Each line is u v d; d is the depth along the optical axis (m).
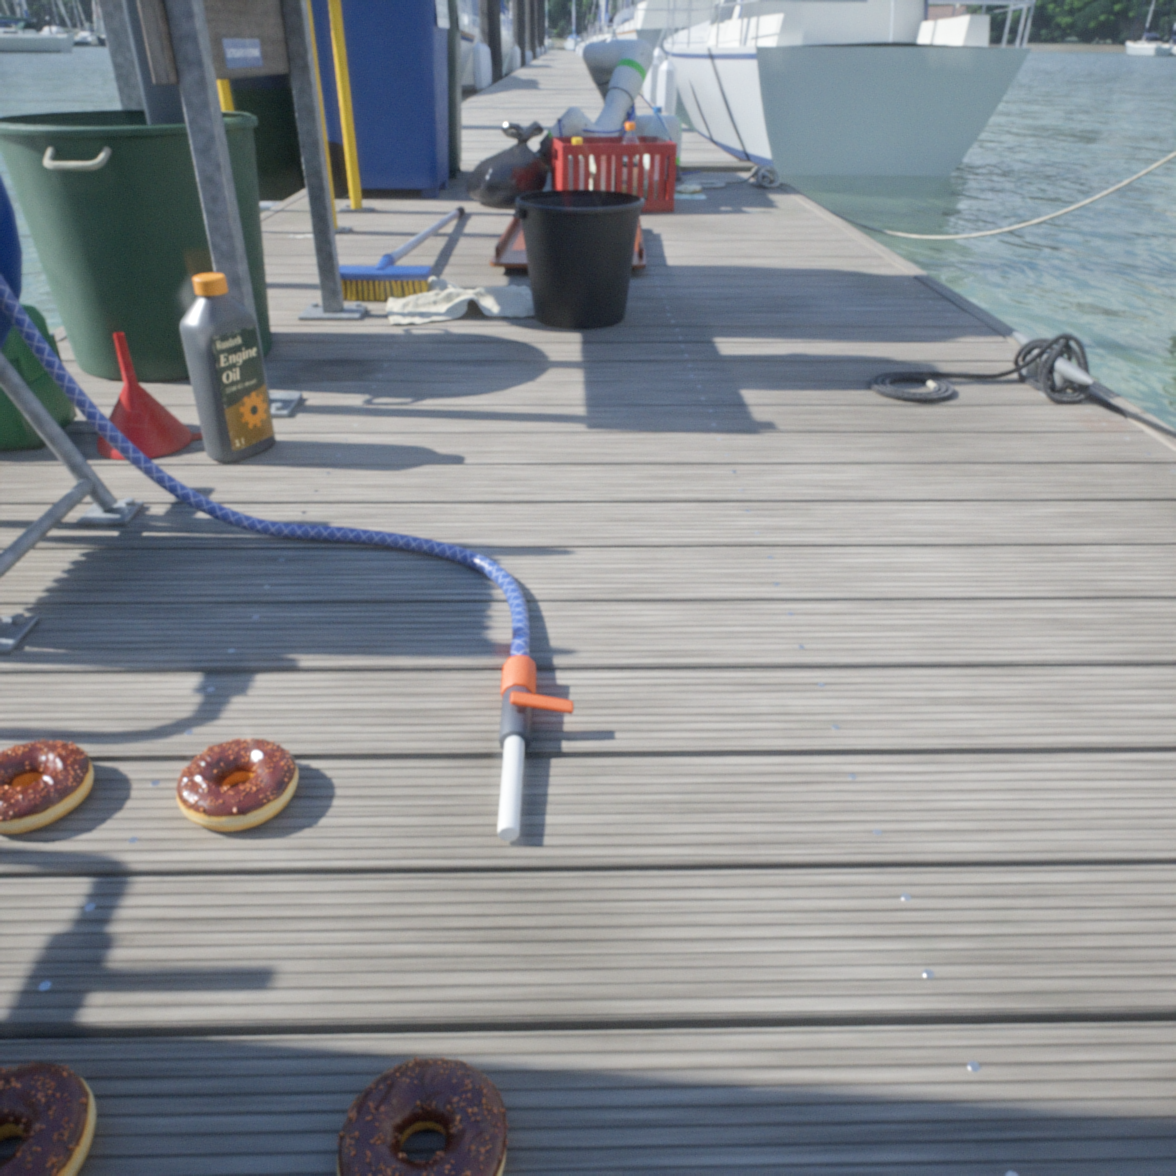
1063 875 0.668
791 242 2.813
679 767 0.766
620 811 0.722
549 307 1.932
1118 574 1.051
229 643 0.919
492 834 0.700
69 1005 0.573
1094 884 0.661
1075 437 1.419
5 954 0.605
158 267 1.520
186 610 0.971
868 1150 0.501
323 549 1.091
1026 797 0.738
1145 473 1.300
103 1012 0.569
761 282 2.333
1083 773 0.763
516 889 0.654
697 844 0.693
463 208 3.203
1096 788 0.748
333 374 1.667
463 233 2.909
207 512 1.086
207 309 1.217
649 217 3.204
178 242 1.516
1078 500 1.230
